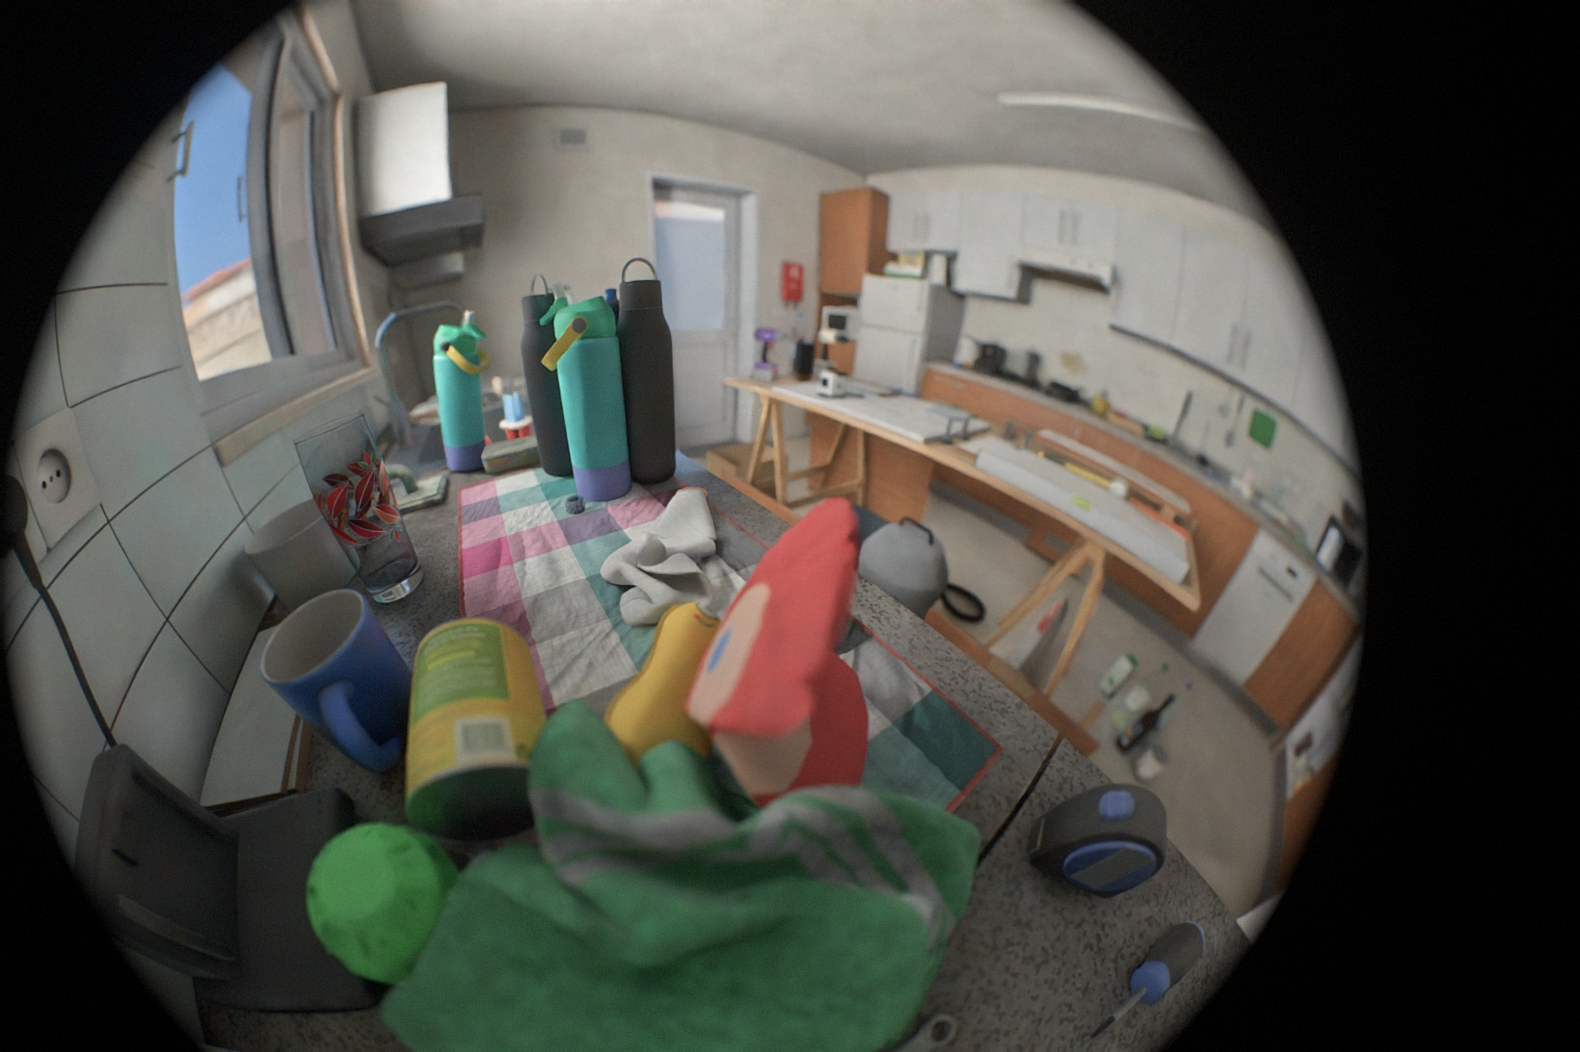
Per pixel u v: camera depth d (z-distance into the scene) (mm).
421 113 612
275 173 270
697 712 156
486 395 1200
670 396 448
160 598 148
